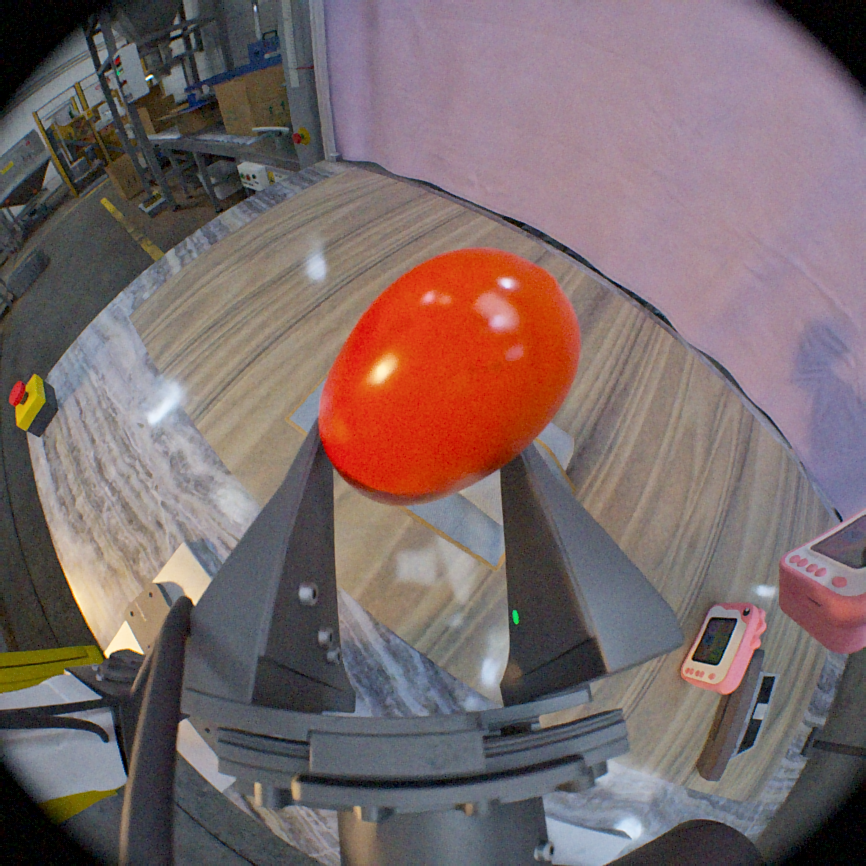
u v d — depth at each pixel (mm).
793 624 259
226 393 329
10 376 1091
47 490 253
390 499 82
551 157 368
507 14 189
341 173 532
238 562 60
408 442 63
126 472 284
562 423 347
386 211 474
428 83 343
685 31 101
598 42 178
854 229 123
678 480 333
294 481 77
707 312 368
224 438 310
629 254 404
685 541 305
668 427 359
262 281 397
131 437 300
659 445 348
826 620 60
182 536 269
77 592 216
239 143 1047
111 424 303
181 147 1237
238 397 329
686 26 94
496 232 470
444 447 63
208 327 363
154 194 1683
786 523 321
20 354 1169
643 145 263
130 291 392
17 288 1345
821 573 74
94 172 2436
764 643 253
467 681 245
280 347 357
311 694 67
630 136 265
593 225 415
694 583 287
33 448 268
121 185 1745
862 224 109
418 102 383
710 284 340
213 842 423
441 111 381
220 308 376
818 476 345
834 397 268
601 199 371
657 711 229
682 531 309
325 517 93
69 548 234
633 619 53
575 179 374
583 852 146
